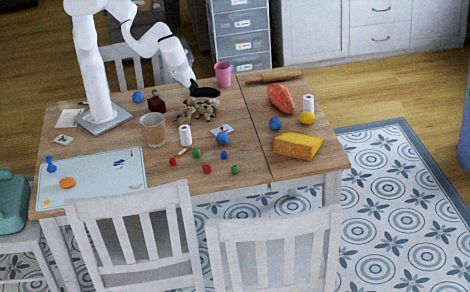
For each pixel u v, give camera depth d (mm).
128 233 2370
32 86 4489
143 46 2062
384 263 2694
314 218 1716
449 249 2713
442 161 3286
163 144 2362
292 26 4095
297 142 2210
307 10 4046
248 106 2544
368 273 2654
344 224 2946
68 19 5576
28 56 4964
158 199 1881
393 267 2666
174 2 4984
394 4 4110
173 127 2458
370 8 4100
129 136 2431
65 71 4645
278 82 2693
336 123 3707
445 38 4329
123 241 1979
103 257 2015
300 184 2239
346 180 3233
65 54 4913
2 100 4349
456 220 2873
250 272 2142
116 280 2157
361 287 2588
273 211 3080
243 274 2137
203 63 4534
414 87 3989
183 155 2289
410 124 3624
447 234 2799
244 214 3081
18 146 3799
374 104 3852
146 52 2069
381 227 2898
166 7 4980
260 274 1867
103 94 2454
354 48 4256
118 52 2808
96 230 1921
